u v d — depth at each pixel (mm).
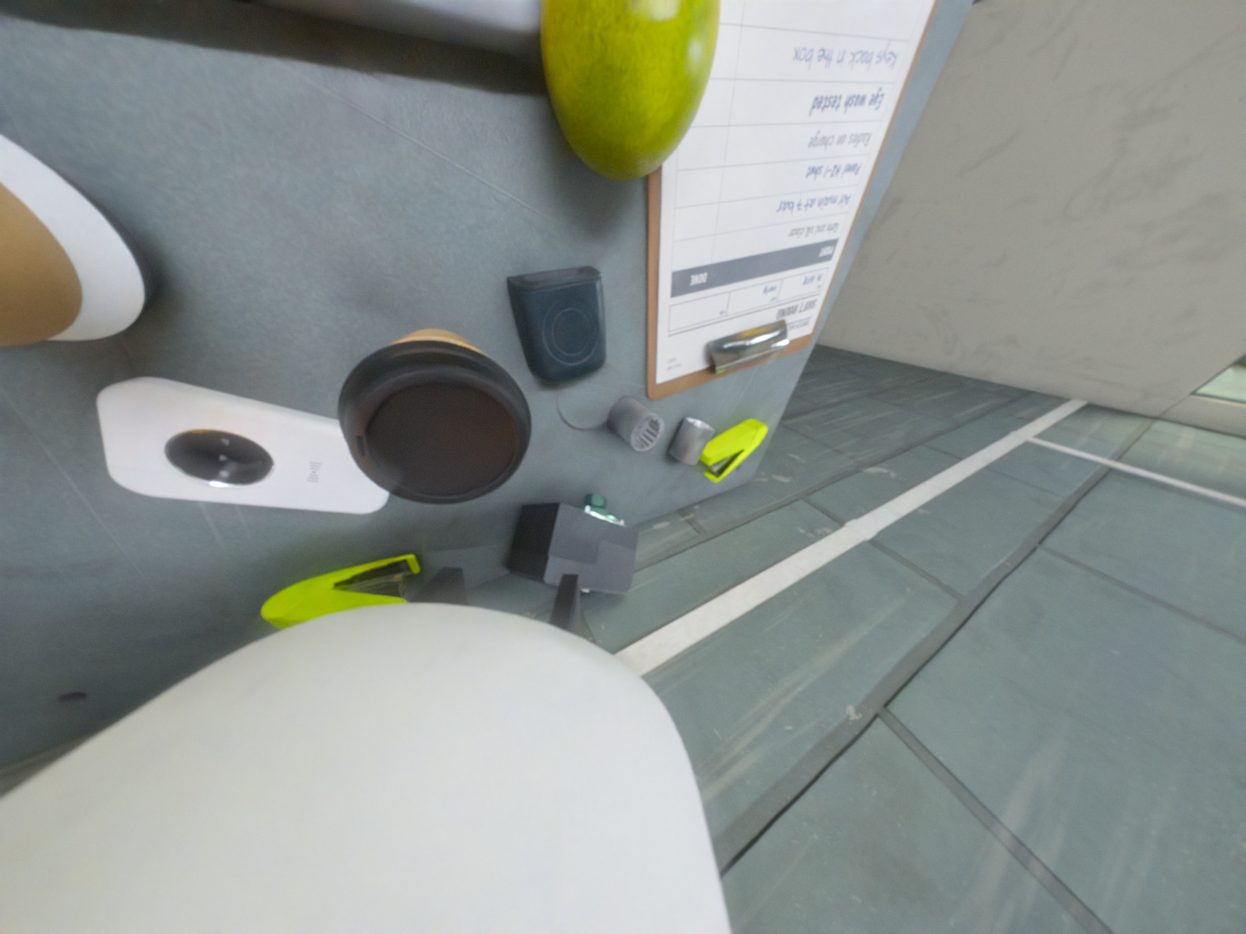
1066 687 243
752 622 284
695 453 293
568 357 180
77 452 131
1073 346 775
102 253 94
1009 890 163
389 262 141
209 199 110
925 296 989
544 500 281
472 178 137
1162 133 623
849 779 198
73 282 87
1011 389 857
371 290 143
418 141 124
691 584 316
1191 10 574
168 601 183
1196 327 641
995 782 197
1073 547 368
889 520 396
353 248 133
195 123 100
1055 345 798
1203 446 591
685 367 258
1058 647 269
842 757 206
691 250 200
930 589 316
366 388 81
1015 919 156
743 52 151
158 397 123
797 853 172
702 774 198
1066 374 794
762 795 191
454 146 129
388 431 90
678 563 338
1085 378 772
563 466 267
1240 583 329
